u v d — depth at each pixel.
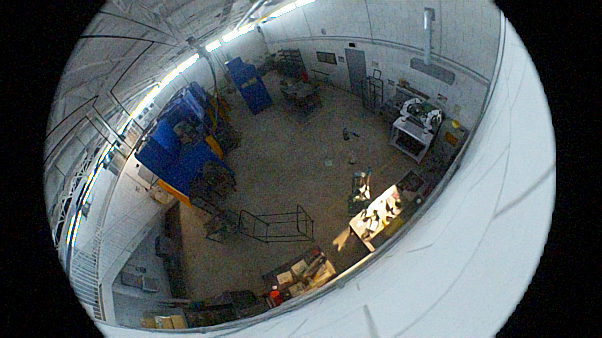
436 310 0.061
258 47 10.087
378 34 2.960
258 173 5.087
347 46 4.356
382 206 2.468
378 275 0.401
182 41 3.629
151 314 1.021
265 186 4.685
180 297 3.034
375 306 0.177
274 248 3.496
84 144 1.120
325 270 2.273
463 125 2.360
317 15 4.087
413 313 0.085
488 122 0.400
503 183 0.088
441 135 2.886
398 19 2.069
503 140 0.133
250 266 3.354
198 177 4.476
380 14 2.337
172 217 5.307
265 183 4.752
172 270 3.463
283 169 4.852
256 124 6.952
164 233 4.823
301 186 4.303
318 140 5.113
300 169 4.650
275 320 0.584
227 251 3.758
